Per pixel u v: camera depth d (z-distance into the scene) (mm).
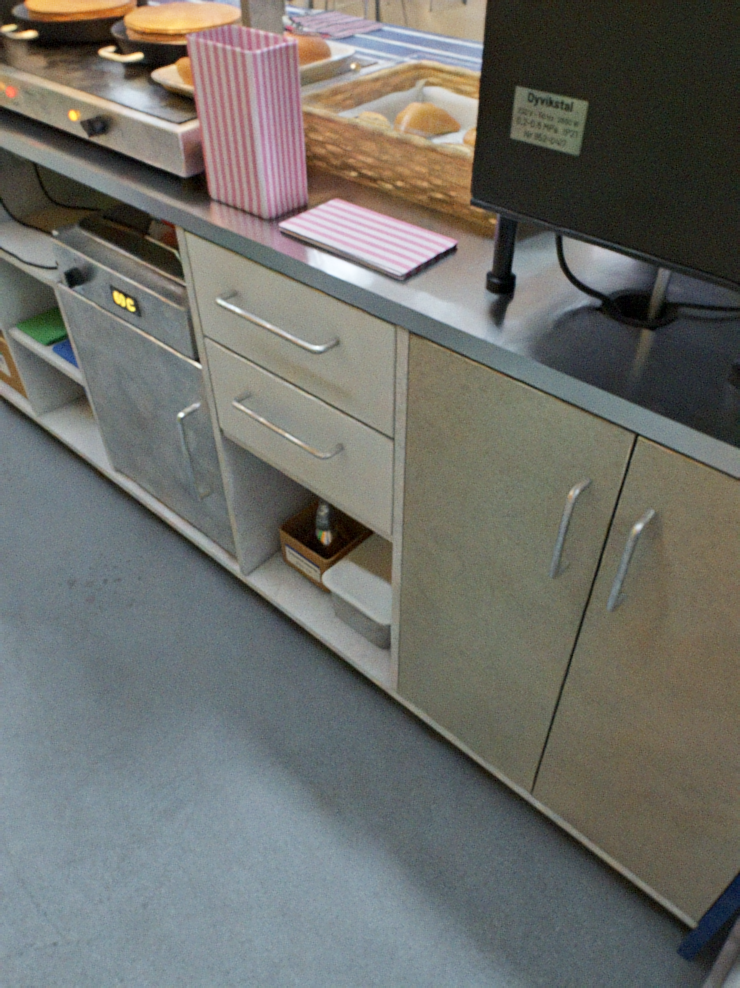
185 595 1715
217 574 1760
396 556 1148
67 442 1939
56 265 1553
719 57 579
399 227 981
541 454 831
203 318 1172
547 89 683
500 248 841
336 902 1241
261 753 1433
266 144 960
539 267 917
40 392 1979
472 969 1169
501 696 1146
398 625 1255
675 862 1060
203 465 1466
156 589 1729
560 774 1147
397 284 889
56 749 1443
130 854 1299
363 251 931
